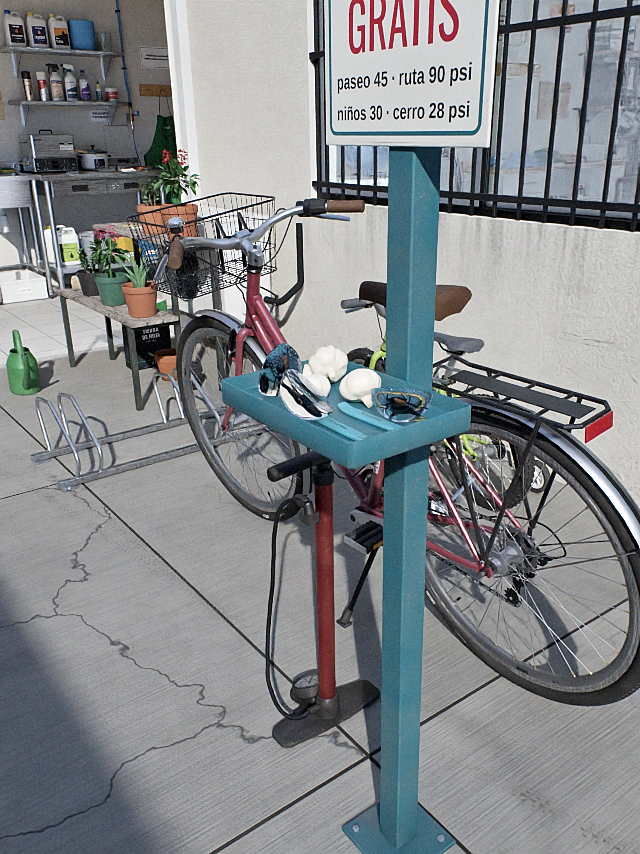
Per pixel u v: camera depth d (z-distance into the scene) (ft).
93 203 21.059
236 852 4.591
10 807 4.930
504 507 4.890
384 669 4.207
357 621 6.656
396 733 4.260
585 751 5.274
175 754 5.298
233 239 6.569
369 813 4.794
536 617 6.678
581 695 5.326
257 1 11.746
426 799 4.918
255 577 7.327
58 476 9.531
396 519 3.798
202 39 13.235
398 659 4.073
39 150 18.819
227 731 5.485
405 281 3.342
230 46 12.605
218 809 4.873
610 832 4.690
